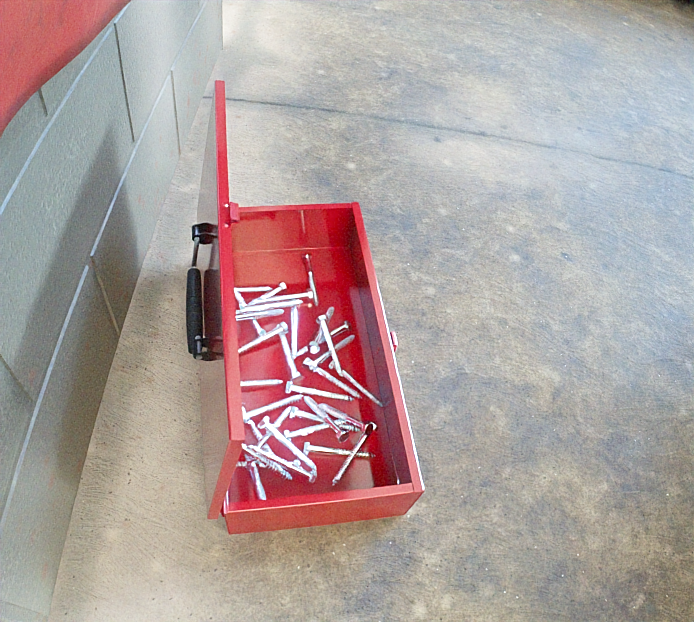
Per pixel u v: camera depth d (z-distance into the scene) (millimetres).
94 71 600
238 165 1073
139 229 870
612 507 773
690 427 860
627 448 829
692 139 1334
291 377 825
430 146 1165
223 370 477
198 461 754
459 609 679
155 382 811
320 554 704
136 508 708
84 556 664
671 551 740
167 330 860
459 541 730
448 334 911
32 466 561
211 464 566
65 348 631
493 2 1601
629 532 753
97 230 699
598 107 1343
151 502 715
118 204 757
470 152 1170
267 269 943
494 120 1246
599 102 1357
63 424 642
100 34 594
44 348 575
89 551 668
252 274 934
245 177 1057
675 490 795
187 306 679
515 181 1136
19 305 508
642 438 841
